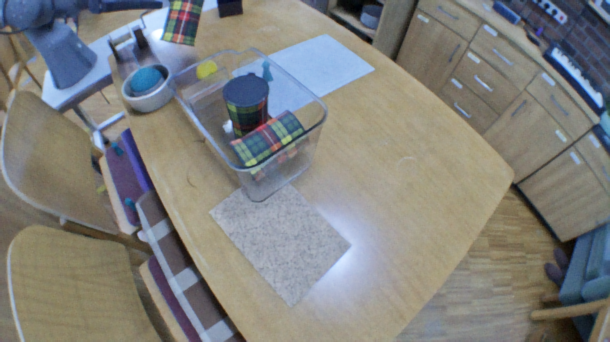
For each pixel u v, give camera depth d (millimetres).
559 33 880
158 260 589
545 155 1047
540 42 931
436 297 1067
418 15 1257
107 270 464
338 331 363
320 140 531
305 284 393
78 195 528
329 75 630
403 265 419
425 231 452
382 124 566
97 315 360
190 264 586
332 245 427
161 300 593
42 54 588
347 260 419
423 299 392
